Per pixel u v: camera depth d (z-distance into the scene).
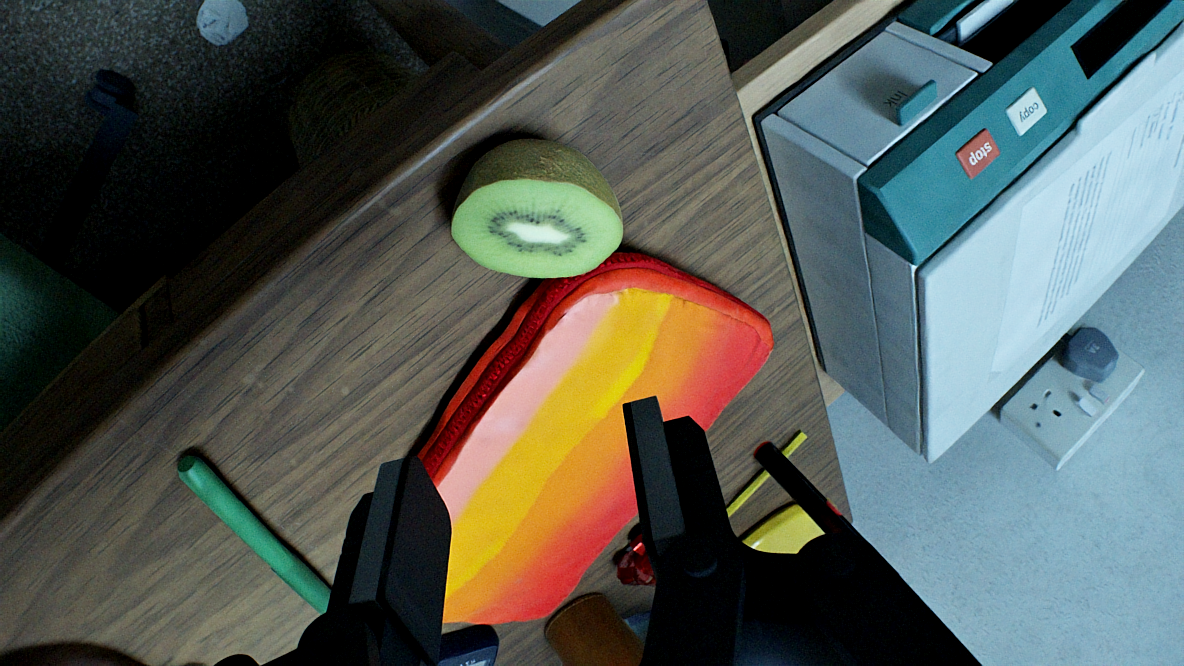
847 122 0.445
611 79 0.270
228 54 0.822
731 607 0.094
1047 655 0.606
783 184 0.512
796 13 0.708
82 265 0.863
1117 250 0.602
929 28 0.462
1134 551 0.620
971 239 0.426
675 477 0.125
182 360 0.243
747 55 0.737
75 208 0.727
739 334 0.358
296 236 0.252
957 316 0.476
